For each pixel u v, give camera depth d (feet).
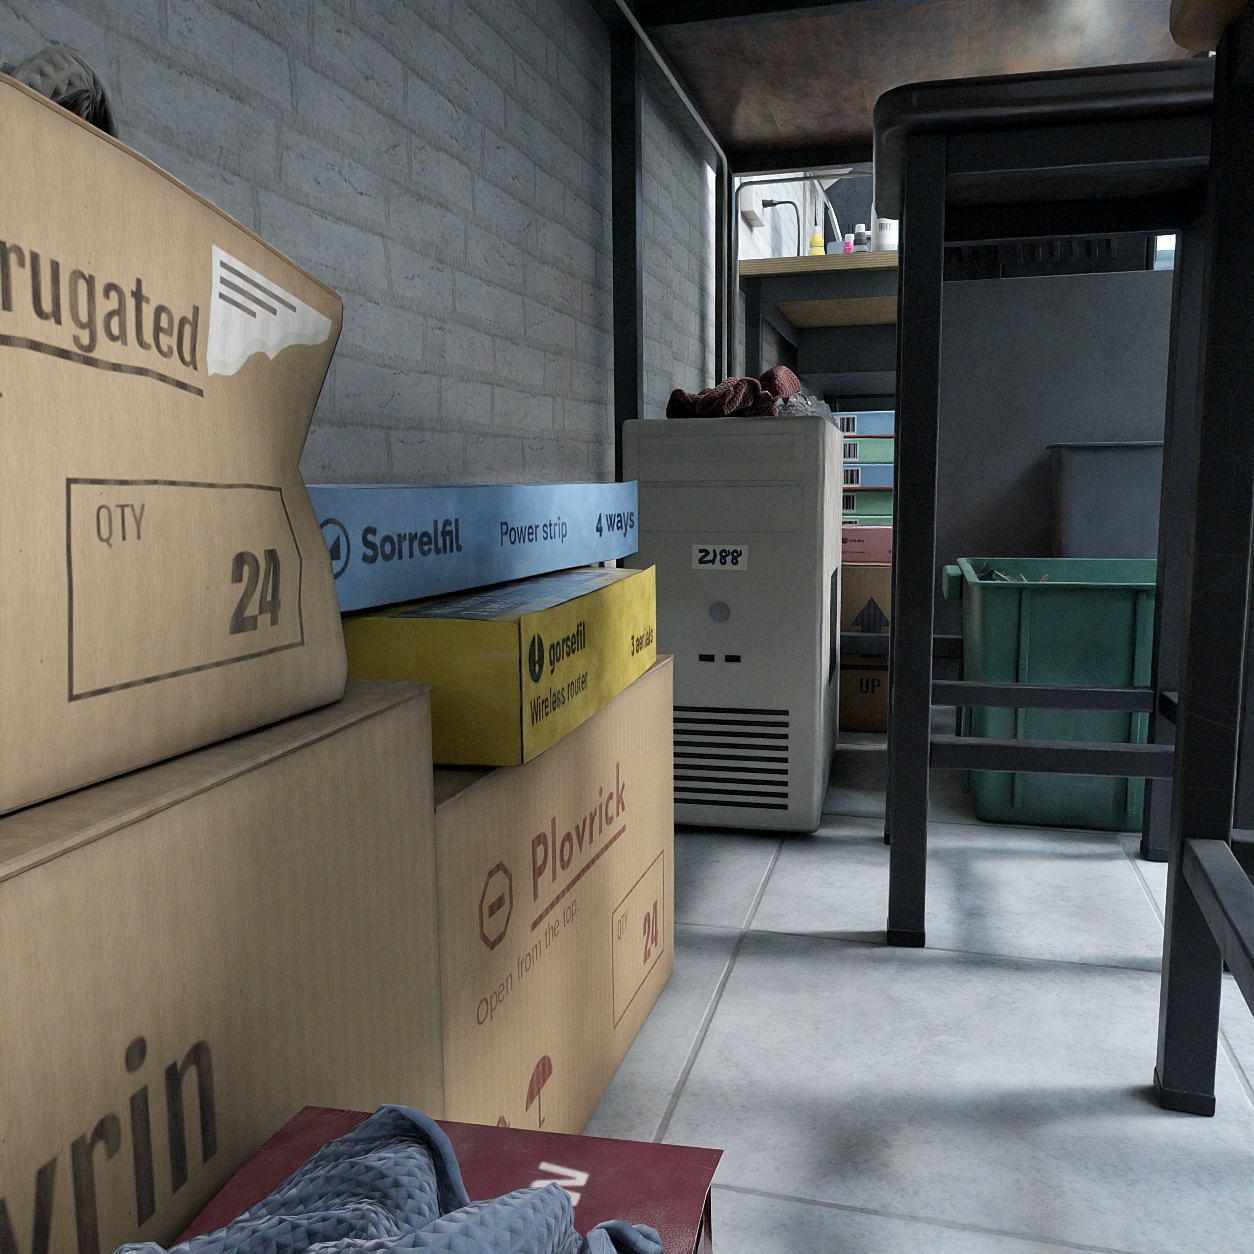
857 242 7.972
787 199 10.300
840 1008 2.288
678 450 3.248
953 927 2.691
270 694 0.932
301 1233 0.626
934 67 5.192
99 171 0.750
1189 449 2.969
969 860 3.156
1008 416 5.046
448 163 3.240
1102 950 2.553
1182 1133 1.843
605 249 4.774
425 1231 0.544
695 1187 0.755
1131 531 4.387
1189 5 1.627
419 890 1.156
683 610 3.314
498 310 3.637
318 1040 0.965
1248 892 1.594
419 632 1.413
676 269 6.063
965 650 4.057
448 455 3.294
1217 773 1.815
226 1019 0.830
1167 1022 1.893
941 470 5.157
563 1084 1.751
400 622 1.417
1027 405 5.018
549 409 4.141
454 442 3.333
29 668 0.706
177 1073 0.774
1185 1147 1.805
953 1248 1.575
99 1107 0.699
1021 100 2.228
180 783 0.784
